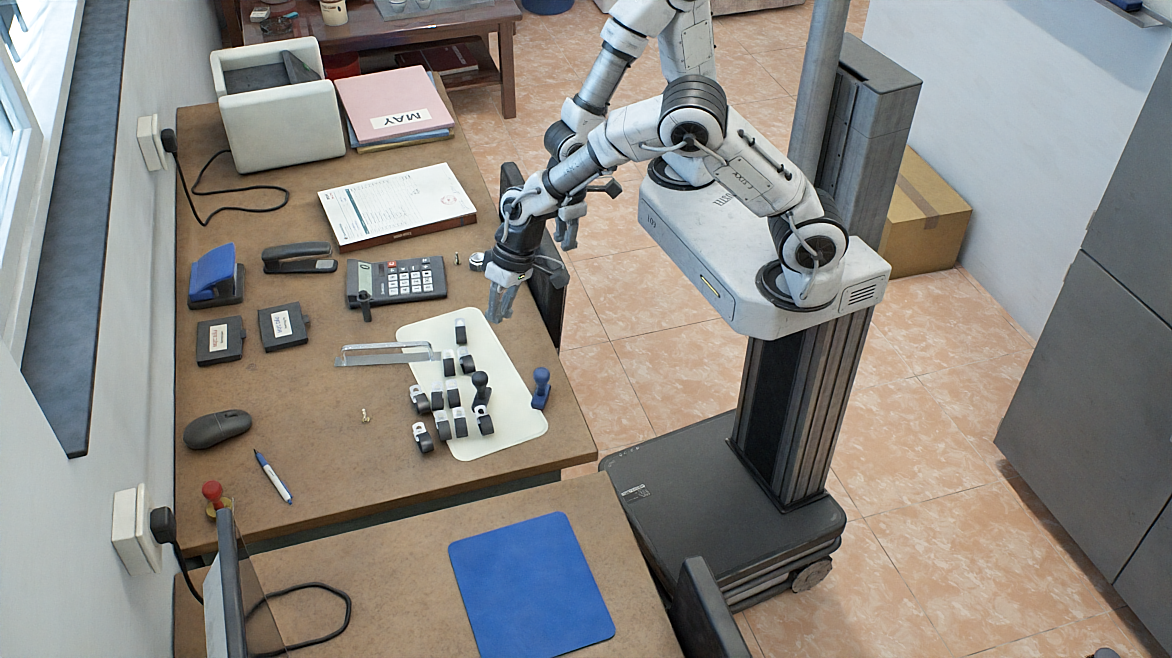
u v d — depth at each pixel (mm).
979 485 2481
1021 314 2924
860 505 2433
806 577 2194
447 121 2323
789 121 3849
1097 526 2181
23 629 850
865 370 2794
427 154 2279
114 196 1557
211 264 1868
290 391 1698
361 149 2273
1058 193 2676
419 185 2134
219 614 944
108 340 1337
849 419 2651
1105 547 2170
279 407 1669
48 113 1557
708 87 1283
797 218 1373
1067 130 2598
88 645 1007
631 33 1476
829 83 1488
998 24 2772
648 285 3082
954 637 2160
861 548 2337
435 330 1815
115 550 1170
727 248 1579
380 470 1565
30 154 1409
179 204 2125
